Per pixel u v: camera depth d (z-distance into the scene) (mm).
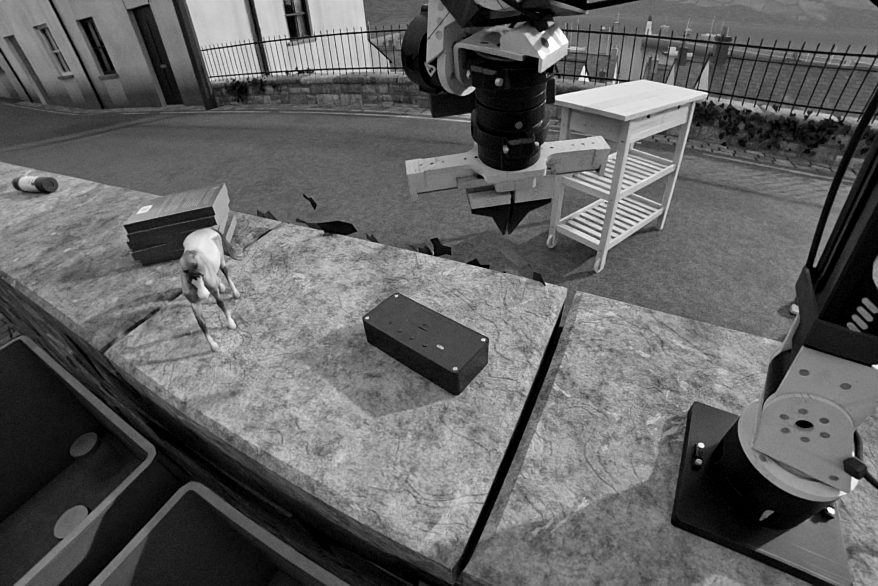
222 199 734
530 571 294
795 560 264
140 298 617
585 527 319
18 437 707
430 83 319
